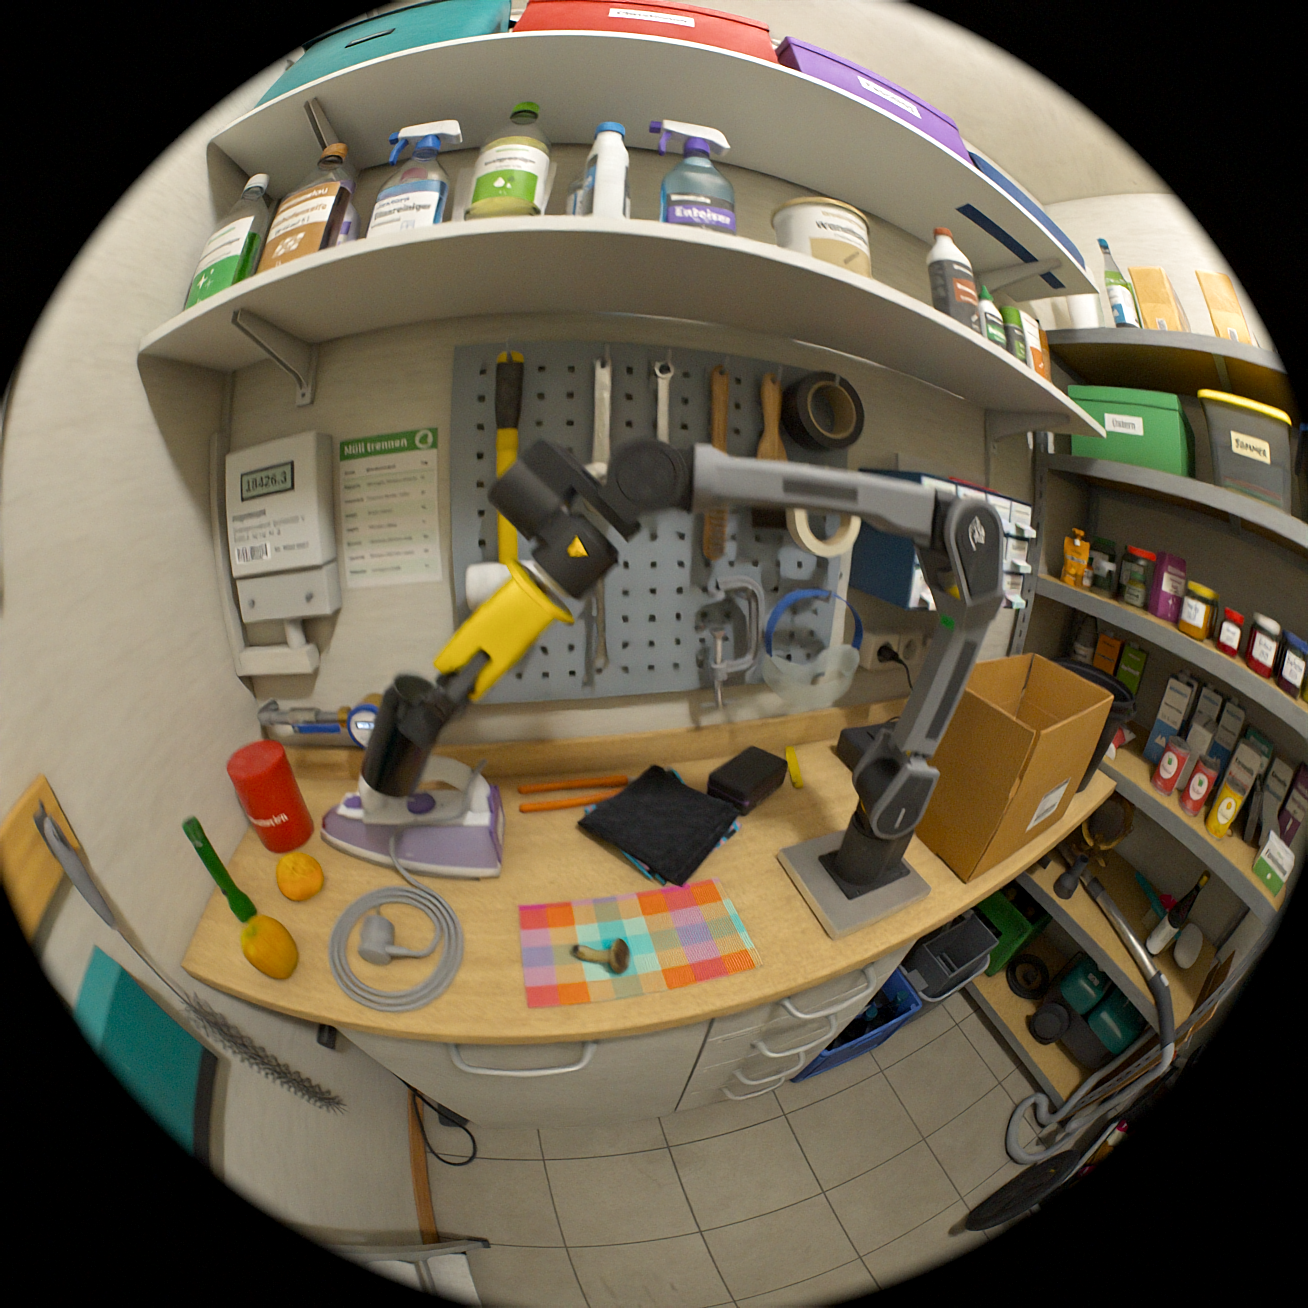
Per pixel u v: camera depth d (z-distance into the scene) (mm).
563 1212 333
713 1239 252
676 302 455
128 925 137
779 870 510
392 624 583
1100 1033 319
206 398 339
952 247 370
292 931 327
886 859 434
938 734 380
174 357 227
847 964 362
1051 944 815
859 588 696
